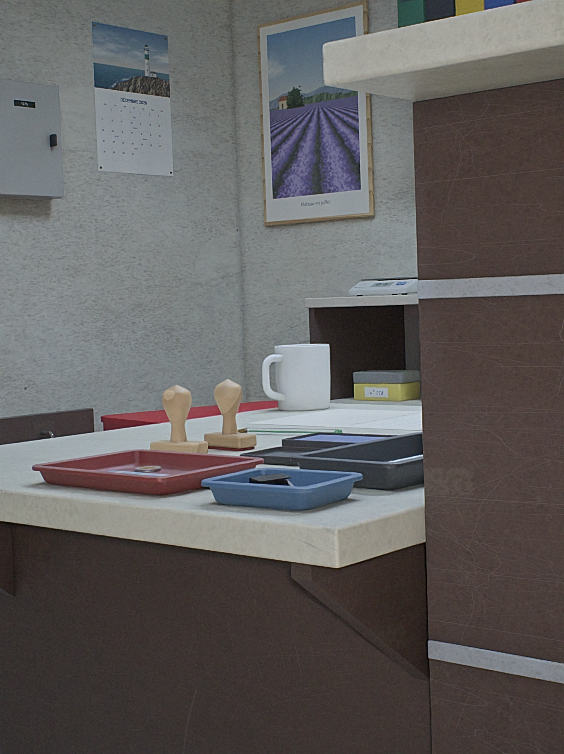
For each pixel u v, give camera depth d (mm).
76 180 3505
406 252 3607
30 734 1451
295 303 3891
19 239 3358
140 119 3685
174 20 3788
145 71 3698
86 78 3528
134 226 3674
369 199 3662
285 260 3905
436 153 941
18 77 3349
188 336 3850
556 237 882
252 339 4018
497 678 939
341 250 3760
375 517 926
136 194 3679
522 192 897
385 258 3657
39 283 3411
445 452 955
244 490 986
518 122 895
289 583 1174
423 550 1061
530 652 919
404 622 1041
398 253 3626
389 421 1621
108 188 3596
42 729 1436
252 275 3999
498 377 920
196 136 3866
